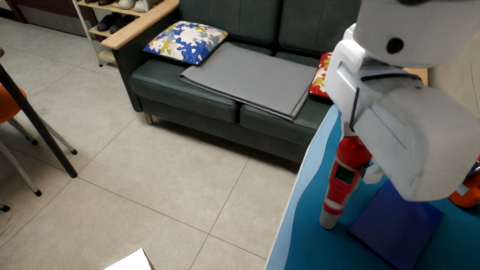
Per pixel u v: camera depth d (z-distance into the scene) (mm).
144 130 1769
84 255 1241
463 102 816
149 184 1491
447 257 421
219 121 1436
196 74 1397
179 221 1345
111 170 1558
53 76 2189
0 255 1255
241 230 1309
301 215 468
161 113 1599
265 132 1295
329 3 1336
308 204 483
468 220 460
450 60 223
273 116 1226
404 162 239
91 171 1556
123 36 1390
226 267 1199
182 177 1518
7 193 1466
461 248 430
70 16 2493
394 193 487
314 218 465
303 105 1258
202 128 1535
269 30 1524
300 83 1336
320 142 581
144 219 1355
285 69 1422
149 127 1787
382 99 247
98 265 1211
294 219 464
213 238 1286
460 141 209
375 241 430
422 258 419
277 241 442
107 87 2081
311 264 416
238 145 1671
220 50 1546
